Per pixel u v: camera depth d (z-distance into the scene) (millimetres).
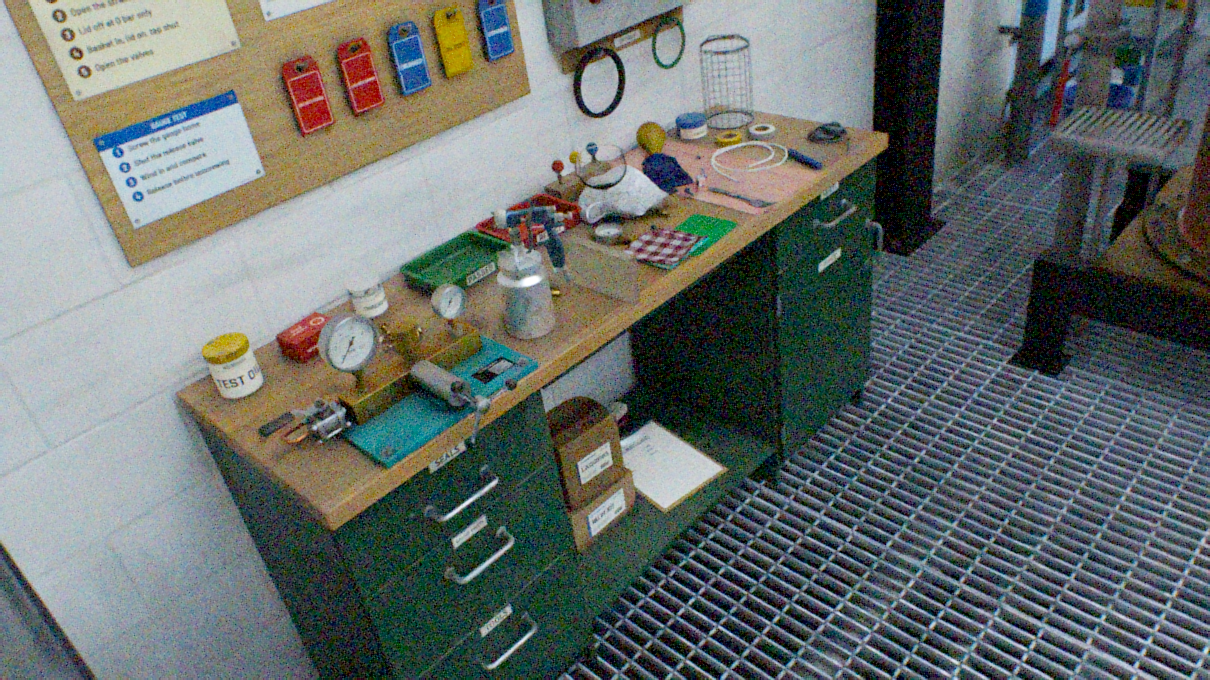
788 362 2389
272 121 1743
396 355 1765
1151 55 3989
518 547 1812
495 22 2023
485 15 1999
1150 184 2846
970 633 2653
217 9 1608
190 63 1603
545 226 1657
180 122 1620
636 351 2768
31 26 1419
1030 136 4087
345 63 1795
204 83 1632
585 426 2179
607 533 2317
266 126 1738
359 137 1888
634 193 2140
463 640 1776
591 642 2147
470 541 1705
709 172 2292
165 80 1583
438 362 1647
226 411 1680
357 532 1499
